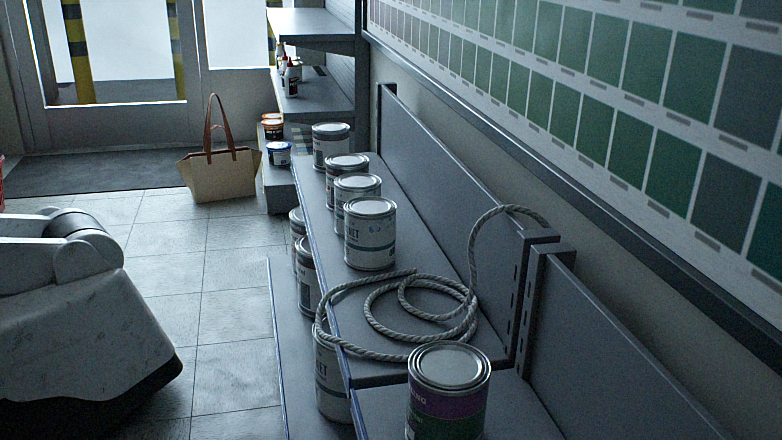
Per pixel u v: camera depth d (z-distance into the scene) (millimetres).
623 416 697
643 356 652
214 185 2732
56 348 1285
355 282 1186
